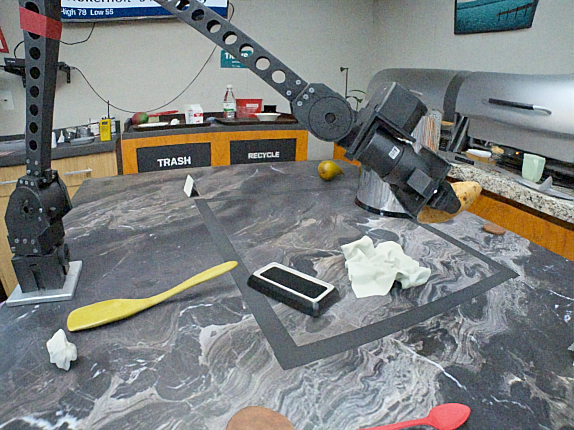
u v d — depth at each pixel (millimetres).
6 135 1521
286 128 1762
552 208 778
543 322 431
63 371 319
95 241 674
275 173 1315
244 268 605
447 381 344
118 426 266
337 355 400
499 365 356
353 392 340
